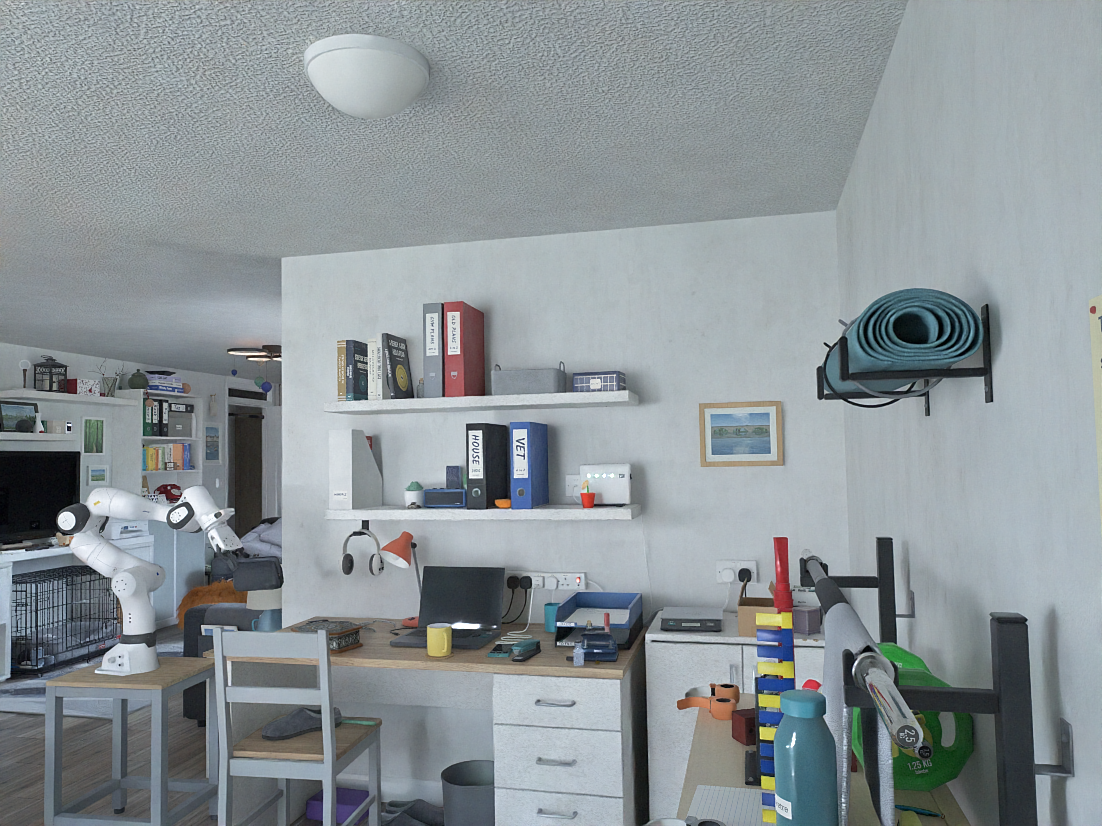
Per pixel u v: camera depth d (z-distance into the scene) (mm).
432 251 3424
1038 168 950
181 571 7179
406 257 3451
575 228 3219
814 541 3007
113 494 3106
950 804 1264
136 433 6789
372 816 2940
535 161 2485
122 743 3290
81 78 1900
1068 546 896
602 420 3217
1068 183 864
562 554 3230
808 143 2382
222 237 3253
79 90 1960
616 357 3216
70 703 4778
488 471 3049
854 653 983
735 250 3126
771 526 3046
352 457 3186
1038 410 976
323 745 2588
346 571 3228
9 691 5060
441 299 3404
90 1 1586
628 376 3201
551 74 1924
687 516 3121
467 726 3289
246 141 2289
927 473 1605
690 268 3164
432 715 3327
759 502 3061
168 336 5723
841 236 2900
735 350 3108
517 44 1782
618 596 3100
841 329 2992
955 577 1407
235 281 4040
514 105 2089
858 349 1126
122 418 6829
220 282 4056
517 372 3064
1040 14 929
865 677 908
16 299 4372
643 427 3178
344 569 3222
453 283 3395
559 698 2544
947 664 1487
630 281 3217
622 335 3215
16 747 4079
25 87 1940
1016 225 1034
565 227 3203
